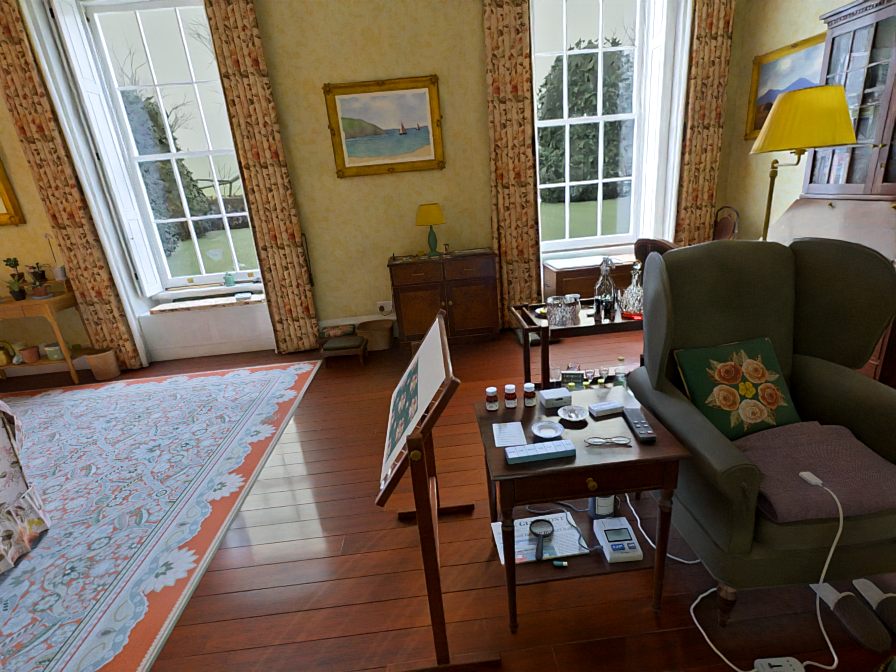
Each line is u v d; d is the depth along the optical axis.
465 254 3.852
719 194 4.222
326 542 1.882
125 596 1.699
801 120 1.497
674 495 1.520
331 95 3.716
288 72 3.664
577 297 2.197
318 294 4.266
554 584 1.593
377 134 3.836
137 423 3.091
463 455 2.398
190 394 3.493
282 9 3.524
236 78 3.500
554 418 1.458
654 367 1.516
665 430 1.337
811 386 1.653
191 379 3.798
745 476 1.181
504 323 4.324
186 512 2.139
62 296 3.851
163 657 1.460
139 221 4.242
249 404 3.226
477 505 2.017
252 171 3.715
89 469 2.579
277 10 3.524
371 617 1.532
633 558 1.426
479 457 2.368
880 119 2.479
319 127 3.809
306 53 3.630
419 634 1.458
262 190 3.769
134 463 2.599
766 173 3.708
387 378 3.470
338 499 2.141
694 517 1.418
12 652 1.518
